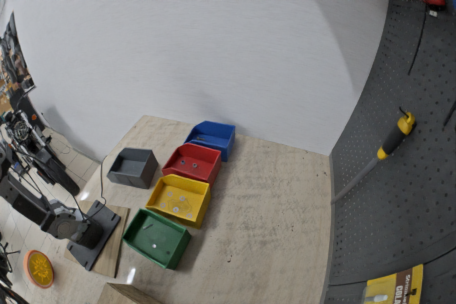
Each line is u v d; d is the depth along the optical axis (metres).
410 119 0.162
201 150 0.551
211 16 0.386
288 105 0.524
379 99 0.291
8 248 0.685
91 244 0.347
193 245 0.412
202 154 0.565
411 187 0.159
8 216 0.977
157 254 0.386
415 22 0.109
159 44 0.491
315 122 0.530
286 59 0.419
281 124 0.587
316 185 0.525
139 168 0.571
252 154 0.616
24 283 0.526
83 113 1.000
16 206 0.145
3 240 0.706
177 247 0.347
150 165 0.529
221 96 0.584
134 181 0.494
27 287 0.517
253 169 0.573
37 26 0.455
